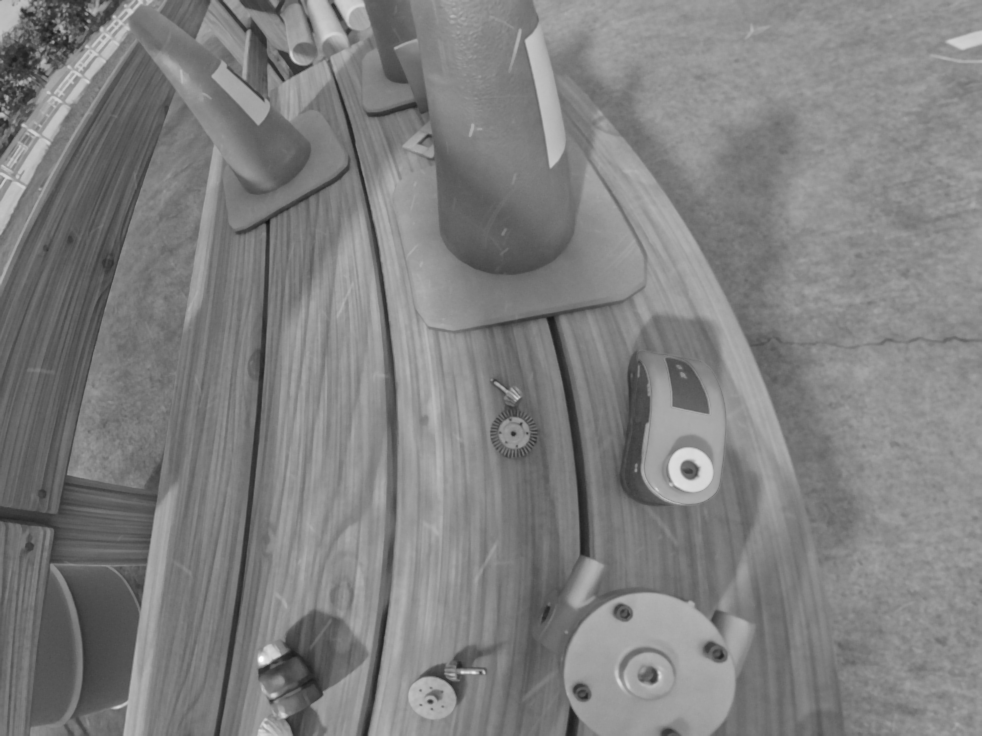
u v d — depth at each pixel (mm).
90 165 465
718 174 321
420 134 319
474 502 205
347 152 399
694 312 118
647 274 146
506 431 200
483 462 210
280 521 310
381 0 262
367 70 403
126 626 1059
